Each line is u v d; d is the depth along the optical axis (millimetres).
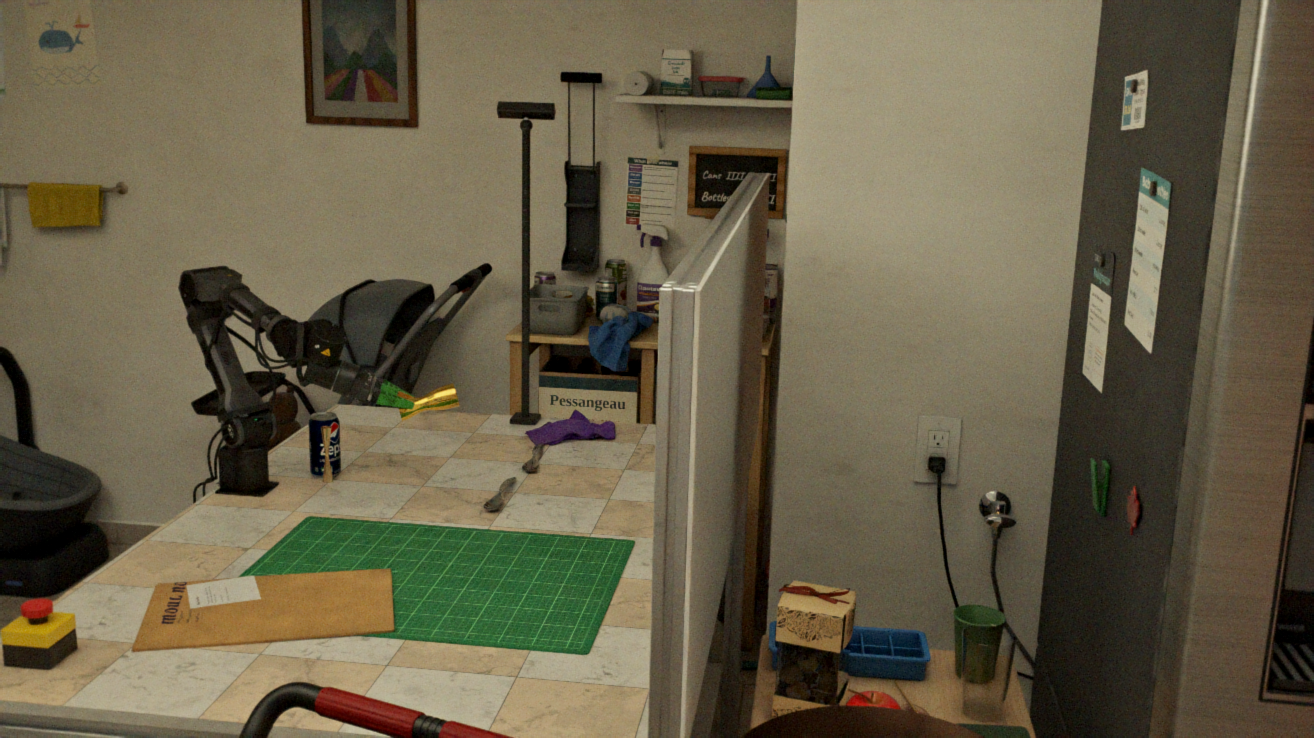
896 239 2087
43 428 4294
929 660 1886
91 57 3985
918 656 1931
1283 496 1307
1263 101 1226
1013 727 1709
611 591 2079
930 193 2064
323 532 2293
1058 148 2023
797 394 2166
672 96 3589
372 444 2805
